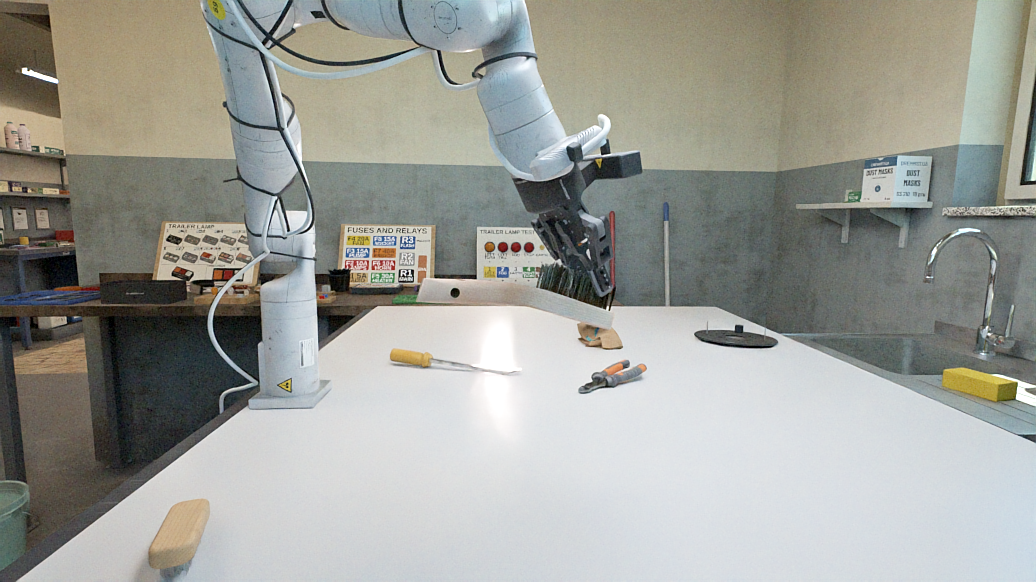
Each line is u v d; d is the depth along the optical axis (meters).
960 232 1.489
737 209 2.819
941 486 0.714
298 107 2.568
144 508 0.634
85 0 2.435
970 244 1.681
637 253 2.803
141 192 2.558
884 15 2.054
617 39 2.653
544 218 0.645
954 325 1.720
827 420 0.935
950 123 1.757
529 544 0.571
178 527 0.538
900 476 0.738
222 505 0.641
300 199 2.623
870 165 1.897
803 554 0.564
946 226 1.768
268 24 0.639
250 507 0.637
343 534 0.585
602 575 0.524
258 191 0.825
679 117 2.729
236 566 0.532
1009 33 1.690
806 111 2.549
